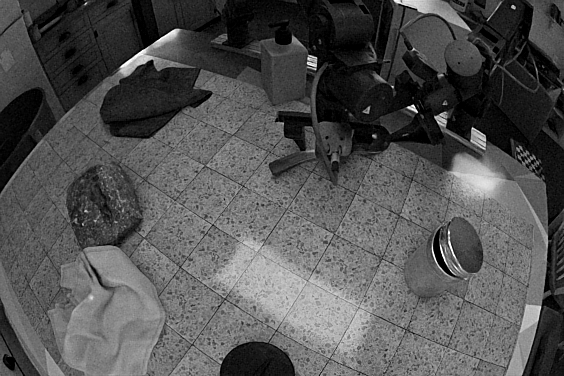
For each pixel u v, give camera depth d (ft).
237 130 1.895
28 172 1.783
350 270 1.364
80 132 1.990
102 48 5.483
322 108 1.336
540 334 1.917
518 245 1.340
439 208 1.534
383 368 1.072
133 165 1.762
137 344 1.100
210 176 1.694
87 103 2.211
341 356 1.127
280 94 1.958
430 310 1.208
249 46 2.418
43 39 3.721
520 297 1.142
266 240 1.467
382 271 1.350
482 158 1.753
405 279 1.308
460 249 0.987
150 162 1.770
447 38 3.714
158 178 1.697
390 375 1.046
